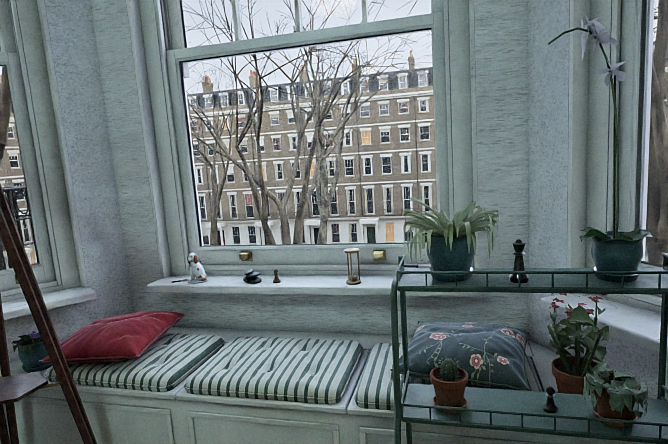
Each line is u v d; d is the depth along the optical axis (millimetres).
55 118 1809
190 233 1970
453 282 966
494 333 1295
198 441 1414
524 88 1477
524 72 1469
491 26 1471
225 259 1948
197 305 1923
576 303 1323
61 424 1548
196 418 1402
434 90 1631
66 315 1838
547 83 1398
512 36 1461
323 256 1835
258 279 1774
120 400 1466
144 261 1953
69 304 1752
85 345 1498
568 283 907
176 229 1957
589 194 1372
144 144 1861
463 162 1619
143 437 1467
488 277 984
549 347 1515
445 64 1584
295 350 1522
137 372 1450
